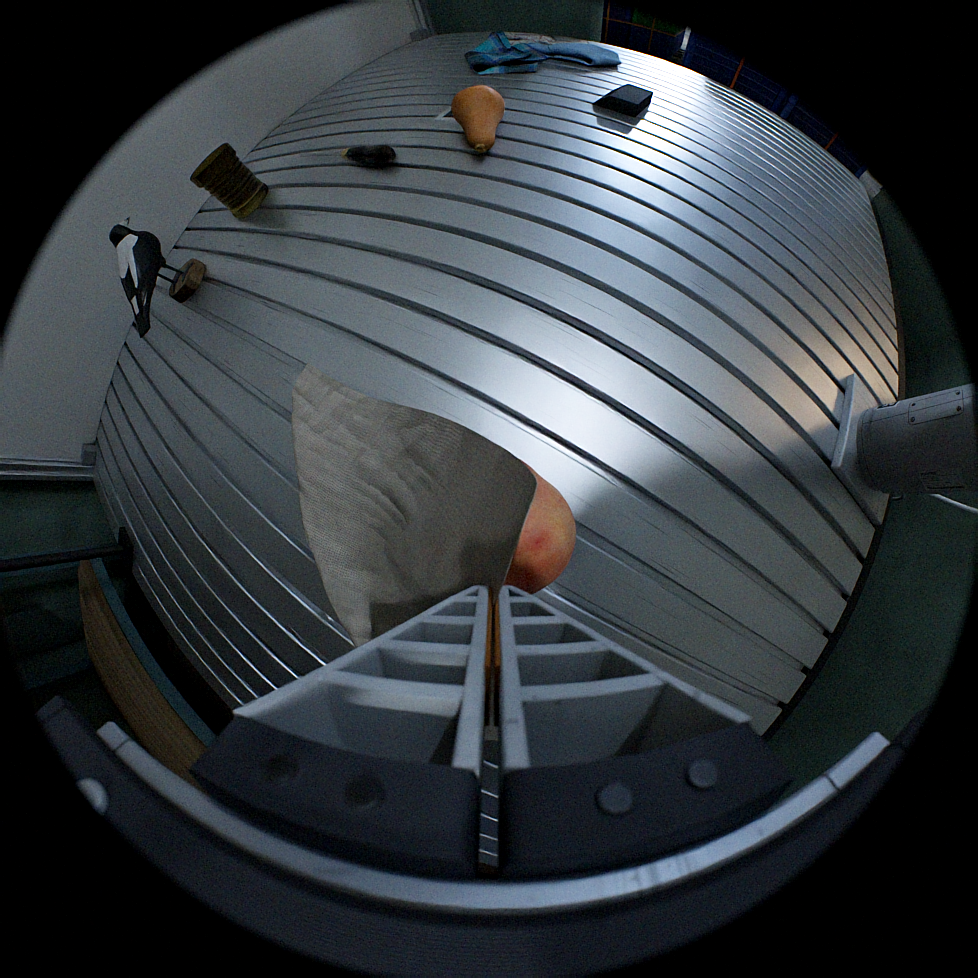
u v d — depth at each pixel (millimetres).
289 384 256
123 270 168
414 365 251
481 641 59
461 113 192
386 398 242
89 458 334
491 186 230
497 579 88
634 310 214
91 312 227
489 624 69
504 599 83
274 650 261
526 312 226
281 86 207
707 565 206
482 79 232
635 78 193
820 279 178
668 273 208
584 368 220
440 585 146
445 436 164
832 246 164
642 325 213
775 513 196
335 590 233
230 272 279
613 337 217
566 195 220
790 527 193
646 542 214
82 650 349
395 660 56
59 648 271
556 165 220
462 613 83
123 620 323
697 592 207
